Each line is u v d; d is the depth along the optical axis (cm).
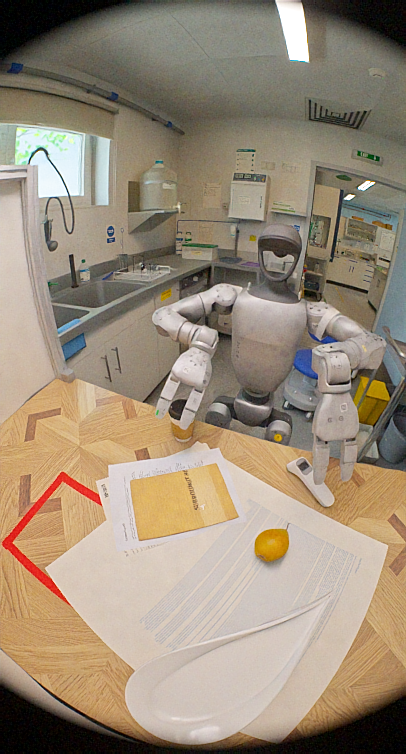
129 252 204.8
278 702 13.0
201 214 249.0
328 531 41.8
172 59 71.9
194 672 18.7
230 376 227.7
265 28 37.4
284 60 65.6
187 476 52.8
